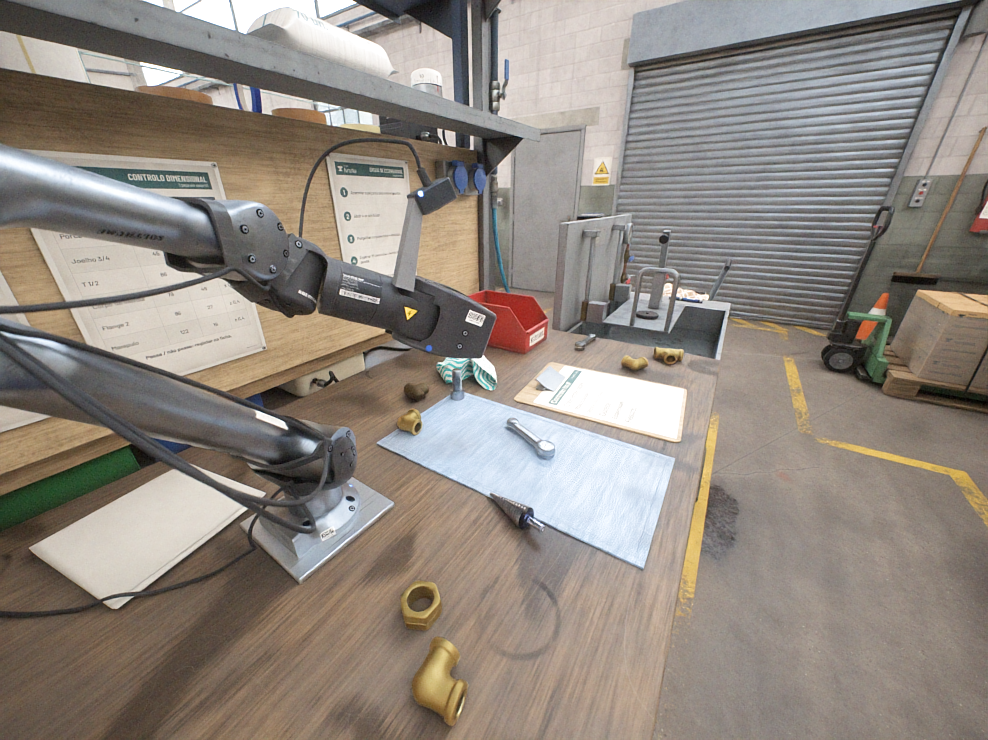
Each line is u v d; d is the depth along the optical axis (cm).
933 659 112.9
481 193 105.2
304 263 38.6
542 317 110.3
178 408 27.7
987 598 129.8
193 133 54.1
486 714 30.5
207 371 62.5
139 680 32.9
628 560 43.1
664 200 433.9
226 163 58.2
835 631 120.3
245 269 31.4
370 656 34.5
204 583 41.2
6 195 18.5
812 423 230.8
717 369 91.6
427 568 42.7
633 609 38.2
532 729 29.7
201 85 852.0
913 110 315.1
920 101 311.4
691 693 105.5
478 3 94.6
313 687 32.3
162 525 47.4
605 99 434.6
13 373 19.7
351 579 41.5
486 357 99.7
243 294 37.0
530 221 537.0
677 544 45.4
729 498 173.7
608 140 447.6
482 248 119.3
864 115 330.6
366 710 30.8
